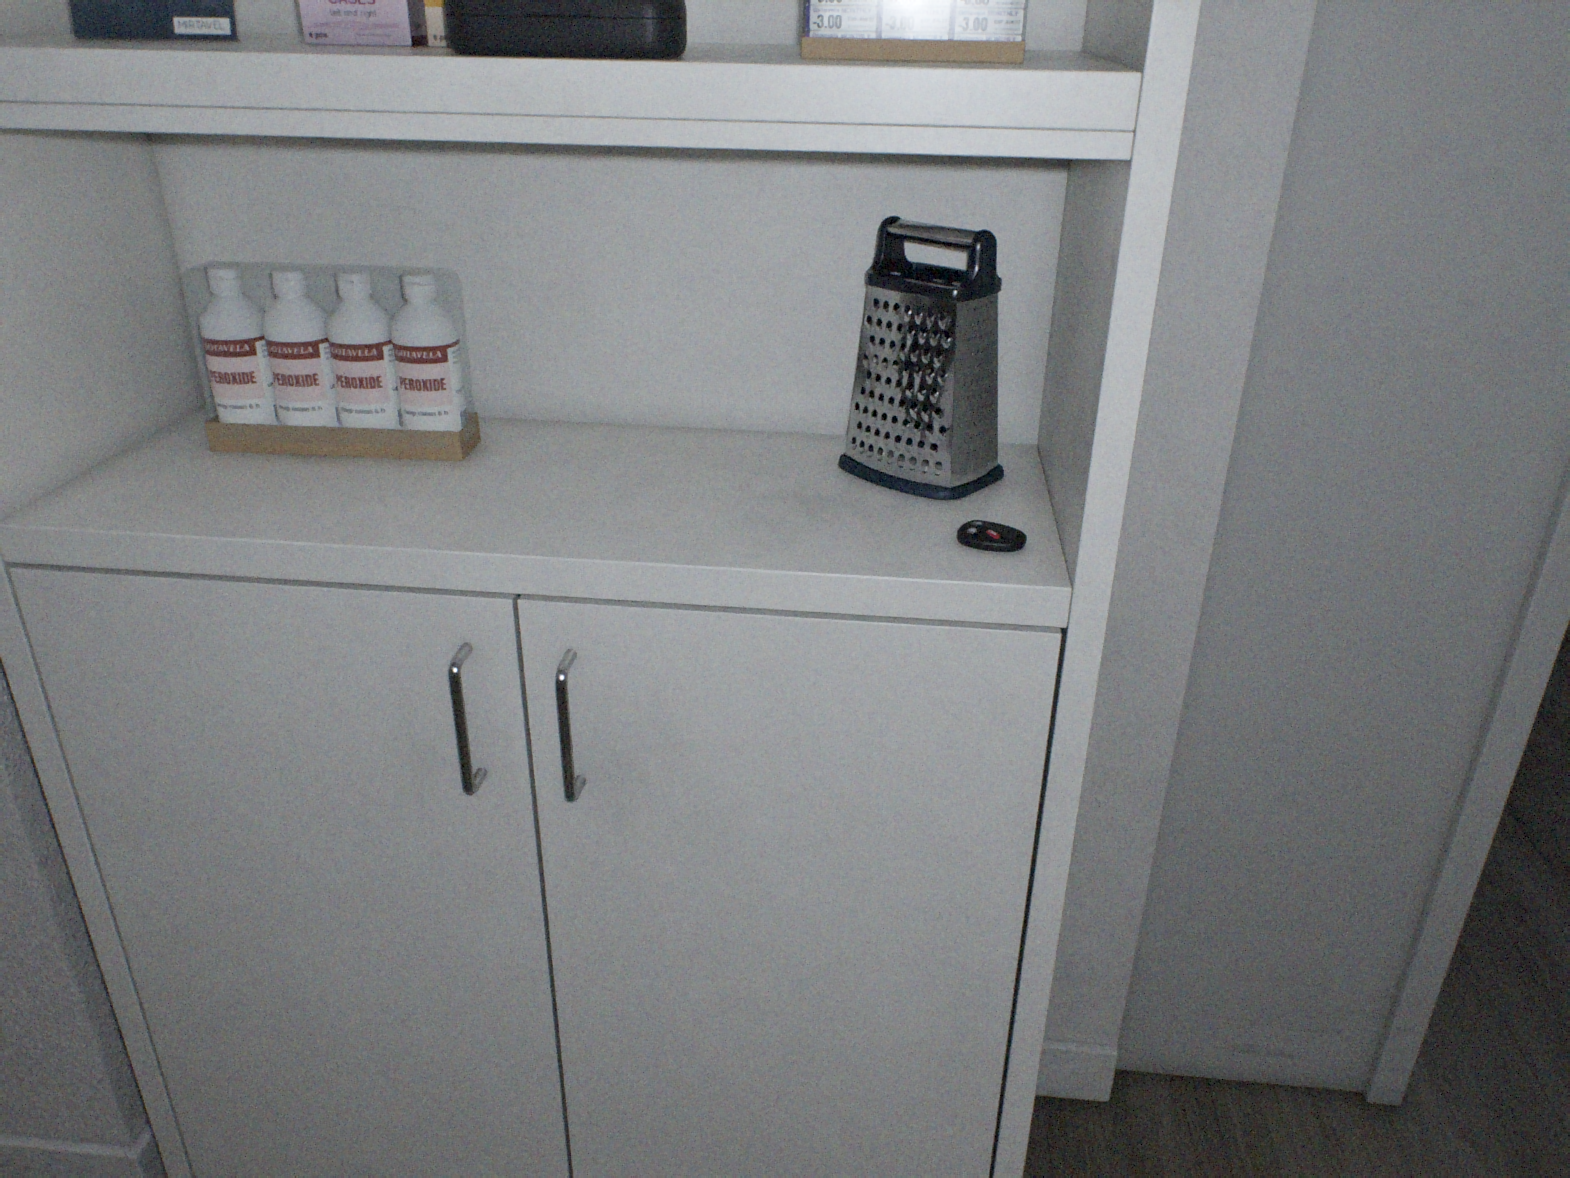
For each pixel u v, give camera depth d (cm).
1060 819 102.2
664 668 99.6
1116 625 133.3
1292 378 123.7
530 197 117.0
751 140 80.7
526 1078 123.5
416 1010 120.7
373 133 83.1
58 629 104.3
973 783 101.5
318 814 110.6
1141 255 81.1
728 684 99.7
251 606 101.2
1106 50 92.2
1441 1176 154.5
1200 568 129.3
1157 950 158.8
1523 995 183.0
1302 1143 158.7
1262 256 114.4
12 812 122.6
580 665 100.4
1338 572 132.6
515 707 103.0
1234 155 110.7
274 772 108.9
